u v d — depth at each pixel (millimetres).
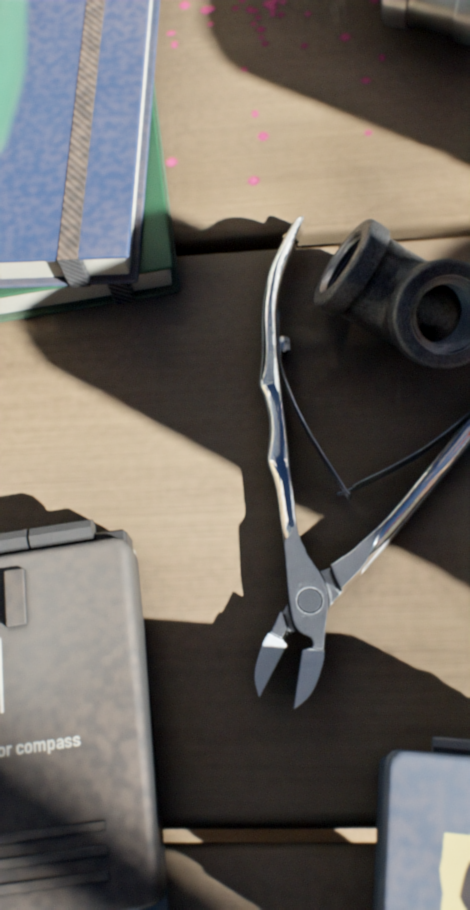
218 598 238
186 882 215
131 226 261
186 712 229
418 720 222
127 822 205
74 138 263
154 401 261
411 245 270
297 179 283
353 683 227
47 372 268
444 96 288
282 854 215
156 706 230
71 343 271
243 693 229
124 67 271
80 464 257
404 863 172
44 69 274
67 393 265
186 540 245
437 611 231
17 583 227
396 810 176
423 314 255
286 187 282
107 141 262
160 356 266
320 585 228
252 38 305
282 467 241
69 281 258
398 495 243
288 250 266
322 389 256
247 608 237
